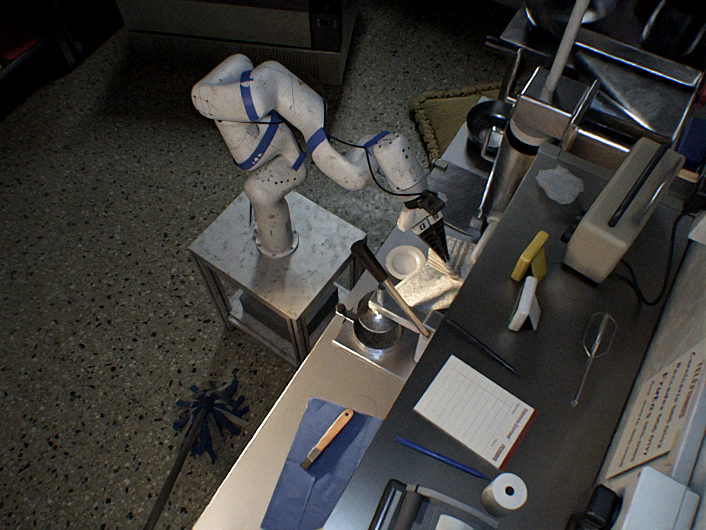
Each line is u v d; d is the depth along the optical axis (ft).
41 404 7.154
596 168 3.683
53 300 7.800
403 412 2.976
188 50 8.941
